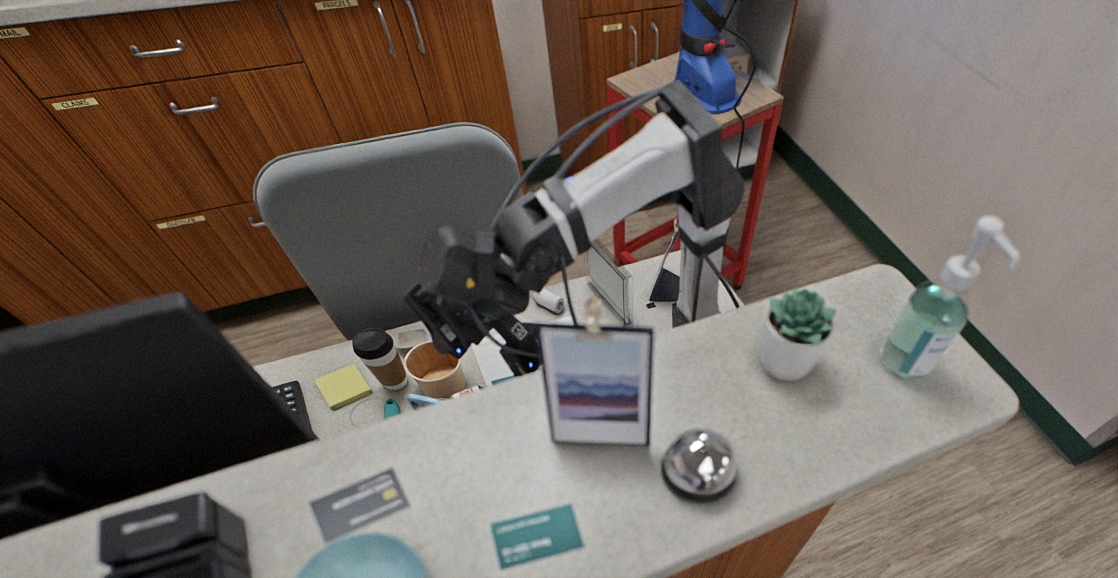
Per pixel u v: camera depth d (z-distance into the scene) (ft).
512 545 1.718
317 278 3.160
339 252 3.071
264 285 6.100
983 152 5.950
